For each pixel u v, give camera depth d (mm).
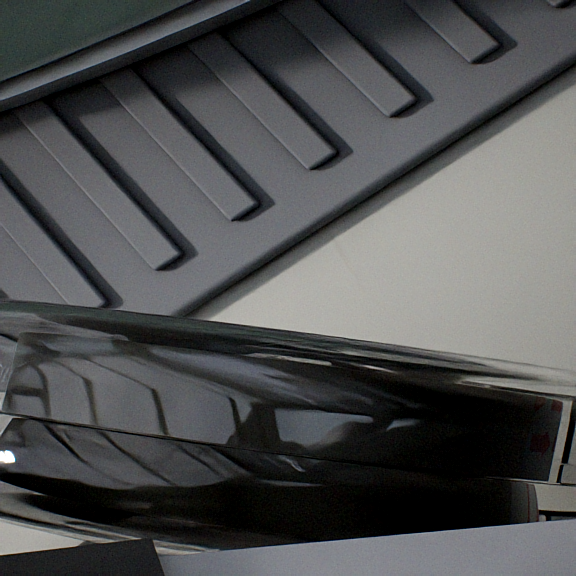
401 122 250
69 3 245
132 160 267
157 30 259
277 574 79
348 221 255
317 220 253
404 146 249
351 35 254
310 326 254
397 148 250
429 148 248
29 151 275
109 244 266
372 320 251
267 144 258
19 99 269
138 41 260
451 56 249
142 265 263
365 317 251
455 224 248
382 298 251
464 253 247
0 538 268
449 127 247
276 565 82
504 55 246
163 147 263
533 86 245
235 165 260
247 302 259
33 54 257
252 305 259
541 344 240
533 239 243
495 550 81
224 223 259
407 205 252
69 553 90
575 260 240
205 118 263
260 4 256
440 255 248
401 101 249
